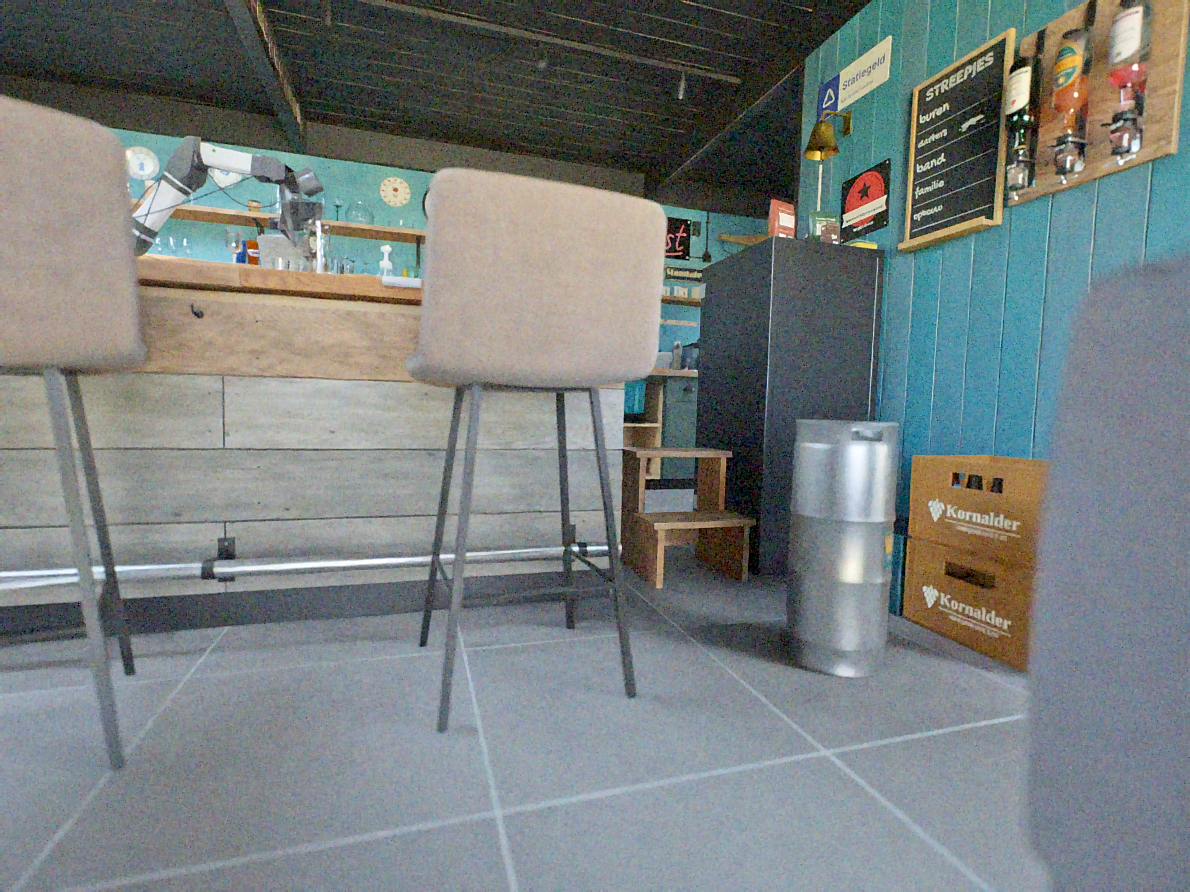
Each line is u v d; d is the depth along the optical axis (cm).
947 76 197.6
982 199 185.2
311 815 85.6
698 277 486.5
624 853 79.8
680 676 133.1
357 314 157.1
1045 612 40.9
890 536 135.3
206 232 380.4
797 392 213.3
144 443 144.5
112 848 78.4
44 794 88.6
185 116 368.3
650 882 75.1
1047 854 40.6
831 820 87.3
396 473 163.0
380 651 142.1
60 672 127.3
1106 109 151.7
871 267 219.1
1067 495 39.3
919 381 209.4
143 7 278.7
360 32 293.5
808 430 138.3
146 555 146.4
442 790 91.8
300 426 154.8
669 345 483.7
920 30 209.8
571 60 312.7
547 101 355.5
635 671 135.0
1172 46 138.6
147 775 93.6
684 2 265.8
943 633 159.9
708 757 102.4
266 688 122.6
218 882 73.4
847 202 243.6
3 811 84.8
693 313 488.1
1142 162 144.5
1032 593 136.8
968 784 96.7
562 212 103.5
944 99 198.6
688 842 82.2
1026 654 138.1
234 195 383.6
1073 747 38.4
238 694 119.9
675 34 288.7
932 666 141.7
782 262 207.6
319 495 157.5
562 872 76.3
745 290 222.7
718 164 440.4
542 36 291.3
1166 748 32.4
